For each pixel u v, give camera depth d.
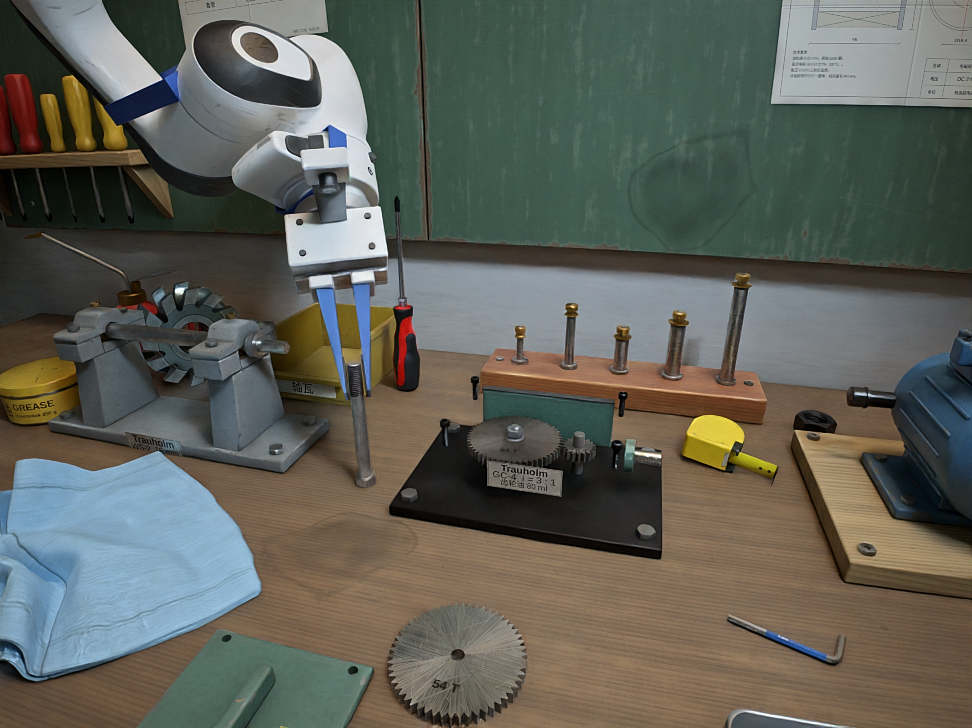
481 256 0.769
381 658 0.352
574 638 0.366
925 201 0.584
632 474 0.520
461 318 0.811
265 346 0.537
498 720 0.314
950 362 0.435
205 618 0.373
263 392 0.577
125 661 0.345
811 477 0.504
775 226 0.633
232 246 0.863
